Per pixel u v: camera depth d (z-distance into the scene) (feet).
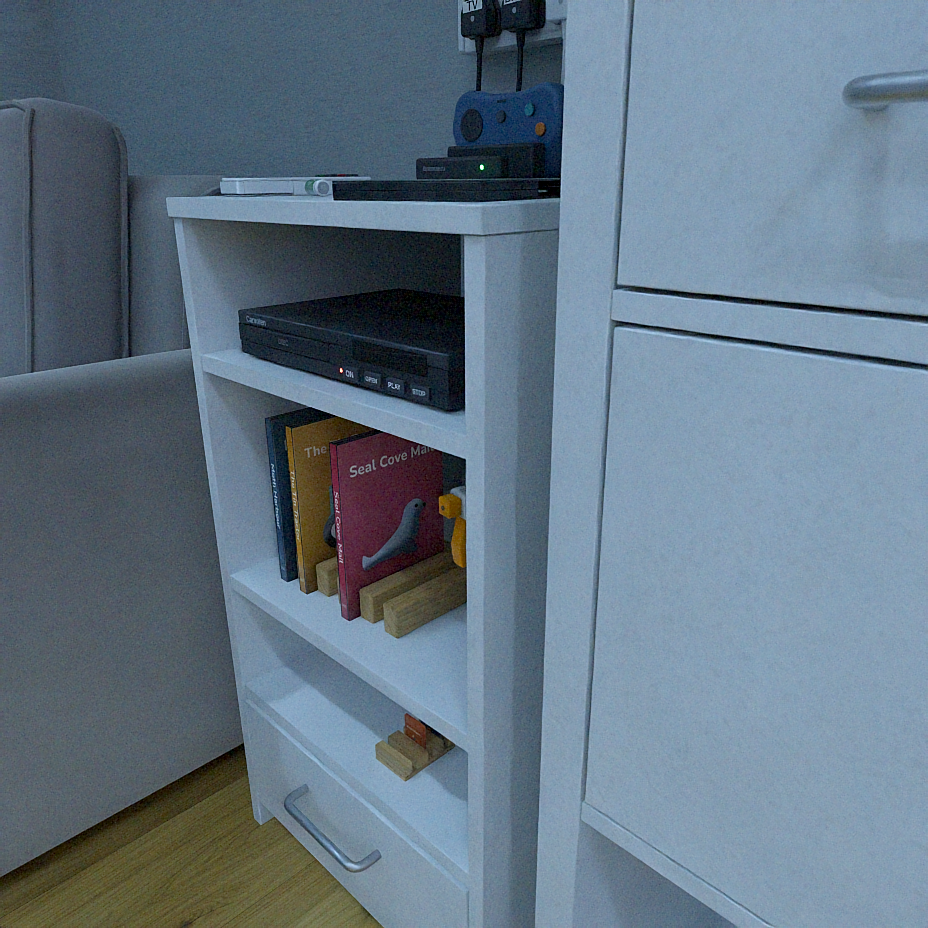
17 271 3.029
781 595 1.253
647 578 1.441
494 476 1.741
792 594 1.239
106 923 2.864
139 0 4.814
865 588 1.152
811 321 1.112
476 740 1.993
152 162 5.240
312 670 3.118
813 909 1.365
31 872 3.078
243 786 3.503
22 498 2.505
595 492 1.474
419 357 1.891
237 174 4.519
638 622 1.484
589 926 1.950
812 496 1.174
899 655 1.141
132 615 2.889
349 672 3.102
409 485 2.596
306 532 2.649
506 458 1.756
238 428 2.741
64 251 3.063
